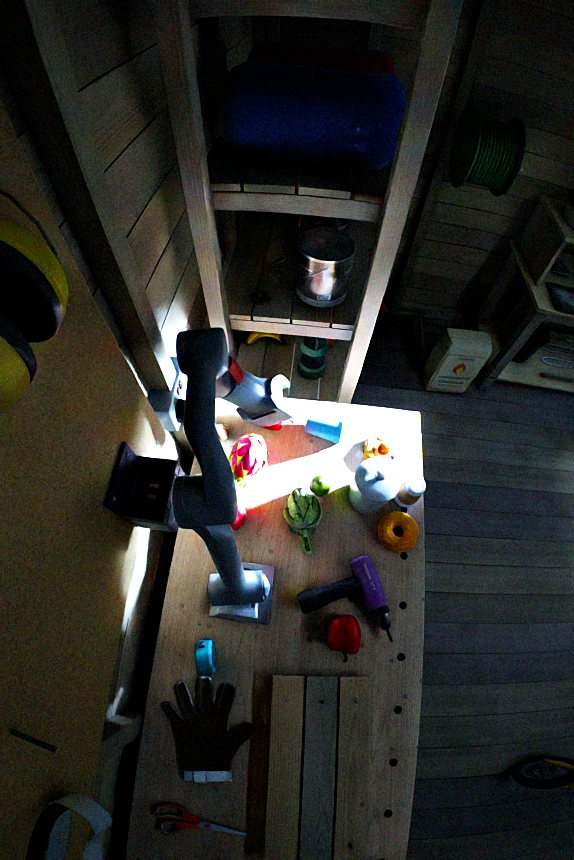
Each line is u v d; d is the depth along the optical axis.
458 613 1.629
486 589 1.675
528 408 2.140
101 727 0.488
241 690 0.747
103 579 0.502
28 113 0.284
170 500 0.557
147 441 0.631
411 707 0.728
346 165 0.668
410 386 2.188
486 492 1.898
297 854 0.585
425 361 2.225
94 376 0.435
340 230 0.931
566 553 1.742
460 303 2.290
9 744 0.282
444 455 1.992
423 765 1.330
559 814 1.167
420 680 0.754
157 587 0.932
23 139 0.298
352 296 1.044
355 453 1.002
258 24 1.015
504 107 1.210
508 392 2.188
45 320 0.235
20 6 0.189
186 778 0.647
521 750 1.329
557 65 0.989
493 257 1.930
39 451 0.344
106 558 0.509
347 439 1.020
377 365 2.252
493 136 1.115
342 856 0.557
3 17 0.195
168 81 0.454
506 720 1.398
